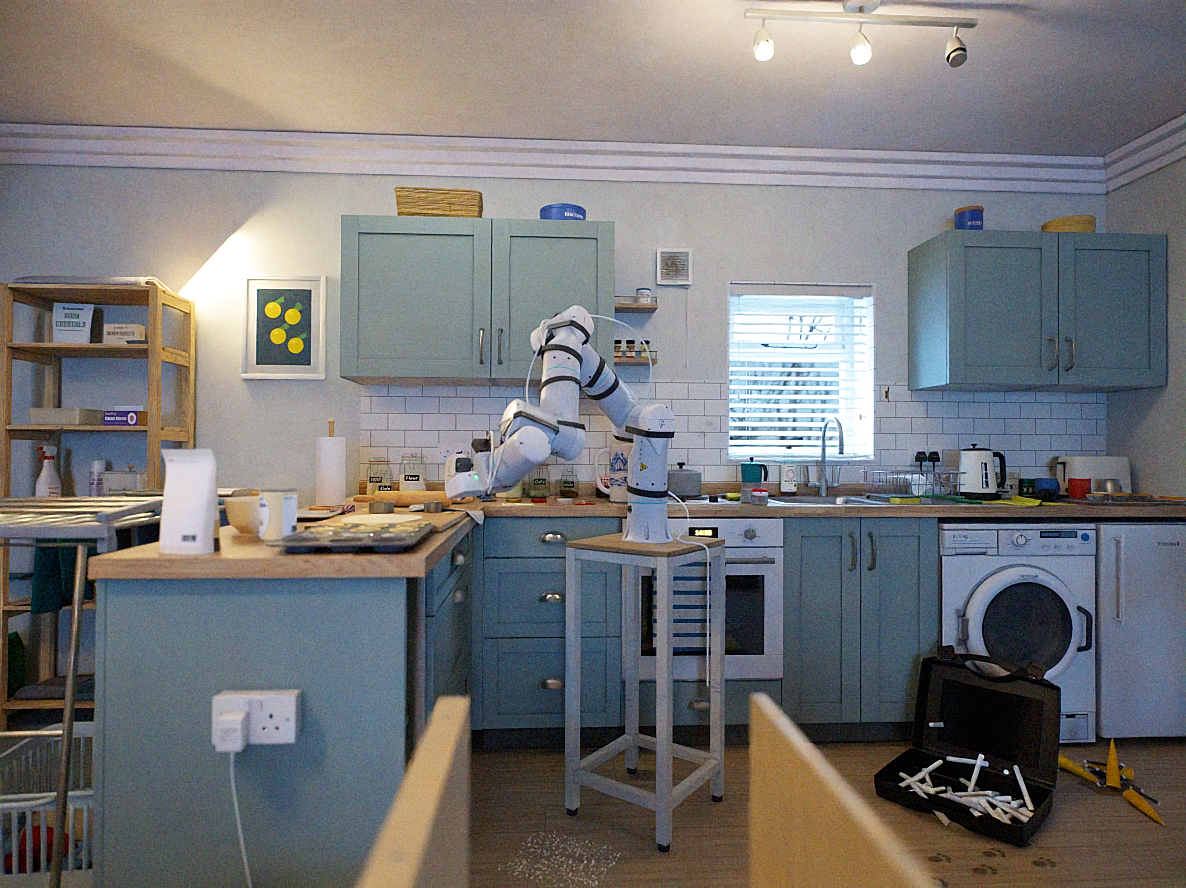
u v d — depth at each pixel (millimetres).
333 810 1294
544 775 2380
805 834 654
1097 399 3291
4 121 2919
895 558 2620
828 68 2486
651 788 2291
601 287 2829
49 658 2942
